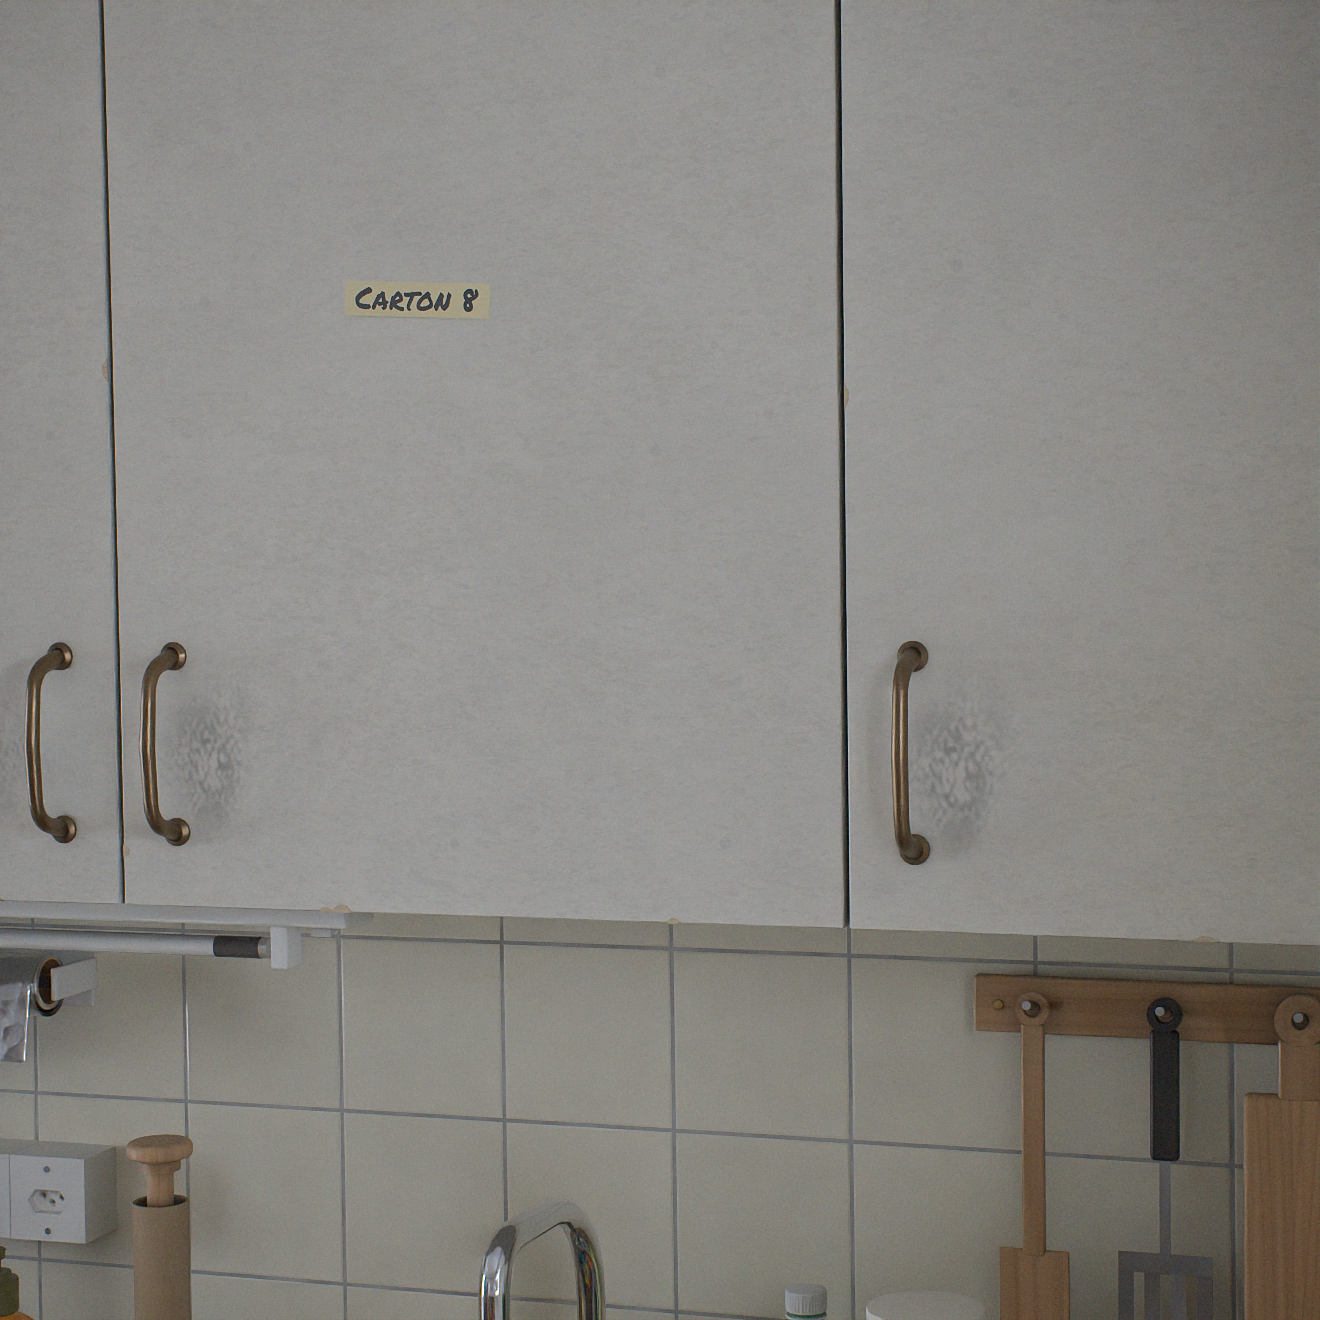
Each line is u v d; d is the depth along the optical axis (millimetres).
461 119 1790
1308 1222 1913
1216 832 1648
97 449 1892
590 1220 2023
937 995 2050
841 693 1724
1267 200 1621
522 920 2160
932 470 1696
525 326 1782
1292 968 1962
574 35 1761
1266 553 1631
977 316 1682
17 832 1928
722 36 1728
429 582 1813
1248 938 1645
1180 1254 1999
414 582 1817
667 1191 2130
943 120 1684
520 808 1799
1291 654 1629
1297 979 1961
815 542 1723
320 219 1828
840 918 1729
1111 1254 2016
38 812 1876
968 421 1687
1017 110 1668
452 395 1802
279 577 1850
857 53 1700
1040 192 1666
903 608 1706
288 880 1859
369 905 1839
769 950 2093
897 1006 2061
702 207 1738
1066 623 1673
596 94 1758
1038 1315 1989
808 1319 1990
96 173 1882
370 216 1815
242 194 1846
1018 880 1690
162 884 1891
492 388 1792
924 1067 2056
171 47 1858
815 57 1709
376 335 1818
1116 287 1653
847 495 1715
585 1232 2016
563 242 1771
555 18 1765
